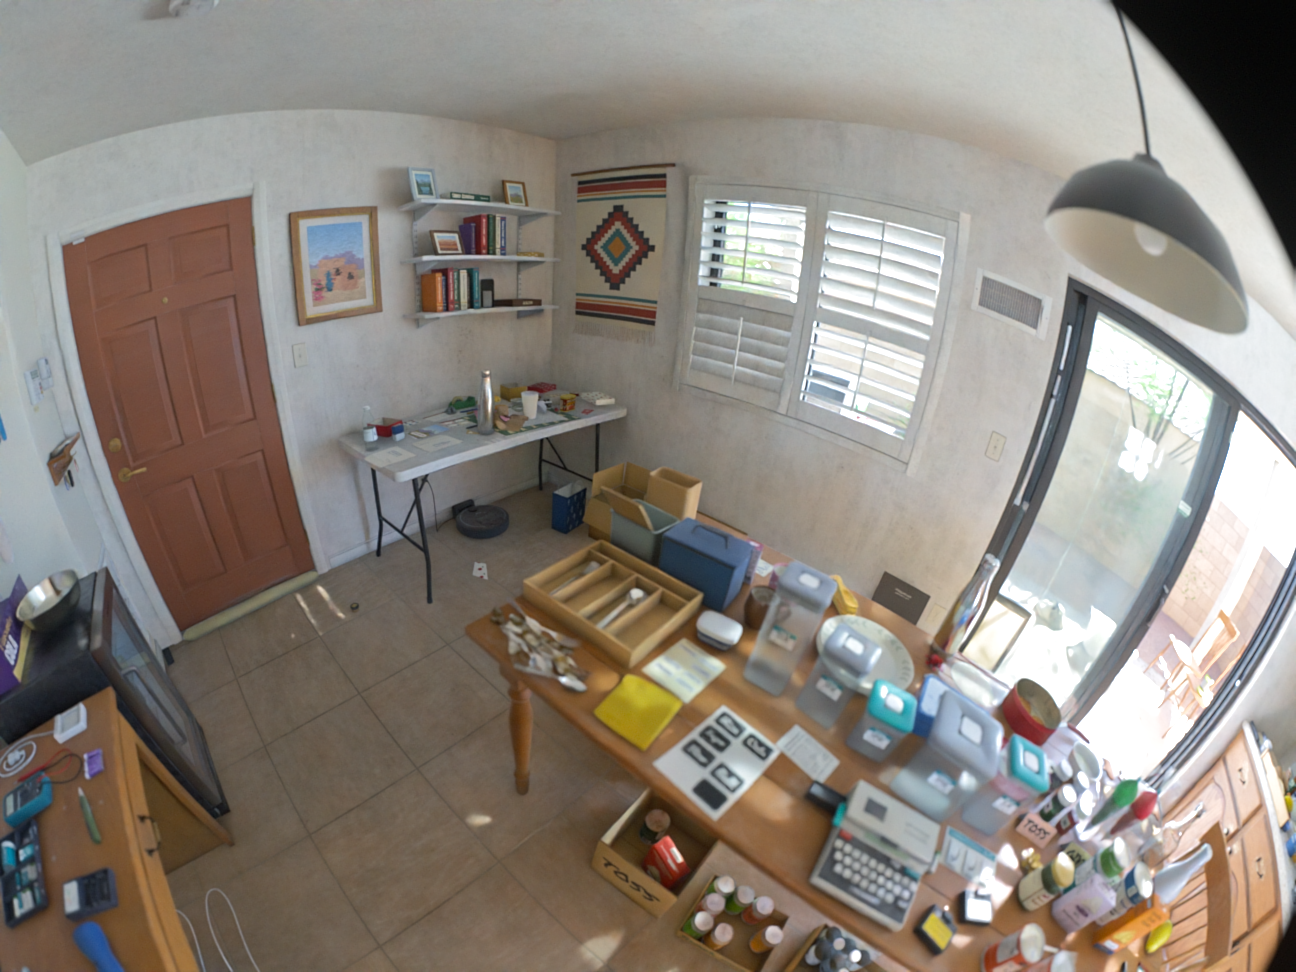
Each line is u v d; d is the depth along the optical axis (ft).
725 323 6.378
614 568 3.925
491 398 6.660
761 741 2.625
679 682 3.034
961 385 4.151
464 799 4.837
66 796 1.859
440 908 3.822
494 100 4.538
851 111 2.917
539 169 6.805
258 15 1.359
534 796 4.897
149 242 3.570
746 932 3.518
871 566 6.299
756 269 5.474
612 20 2.253
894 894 1.635
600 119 5.276
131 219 3.173
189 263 4.161
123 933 1.344
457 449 6.508
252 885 3.714
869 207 3.799
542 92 4.265
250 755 5.029
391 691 6.052
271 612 7.271
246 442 6.140
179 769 3.639
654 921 3.726
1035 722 2.205
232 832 4.160
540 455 10.269
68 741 2.193
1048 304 2.623
